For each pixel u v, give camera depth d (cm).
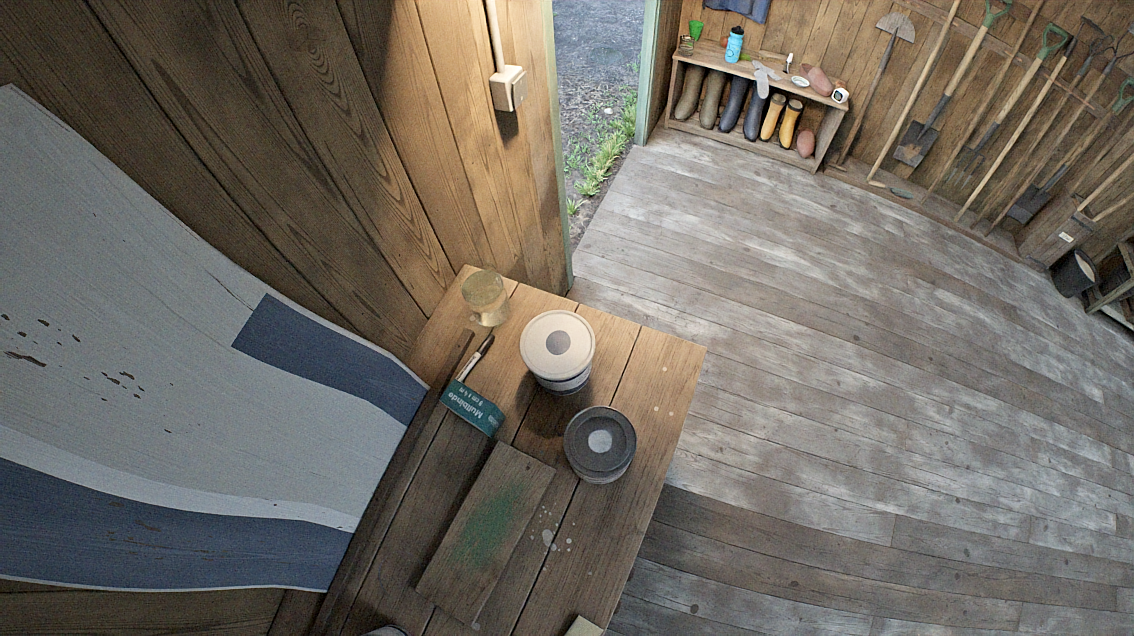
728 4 176.9
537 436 68.6
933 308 173.2
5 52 8.6
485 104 72.1
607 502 63.2
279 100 33.8
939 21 133.4
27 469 12.9
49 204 13.5
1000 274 185.6
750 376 157.4
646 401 71.8
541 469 64.1
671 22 183.3
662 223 195.8
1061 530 110.3
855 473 136.3
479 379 73.6
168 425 26.3
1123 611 81.2
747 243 190.5
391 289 65.8
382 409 59.7
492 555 56.9
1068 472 123.9
